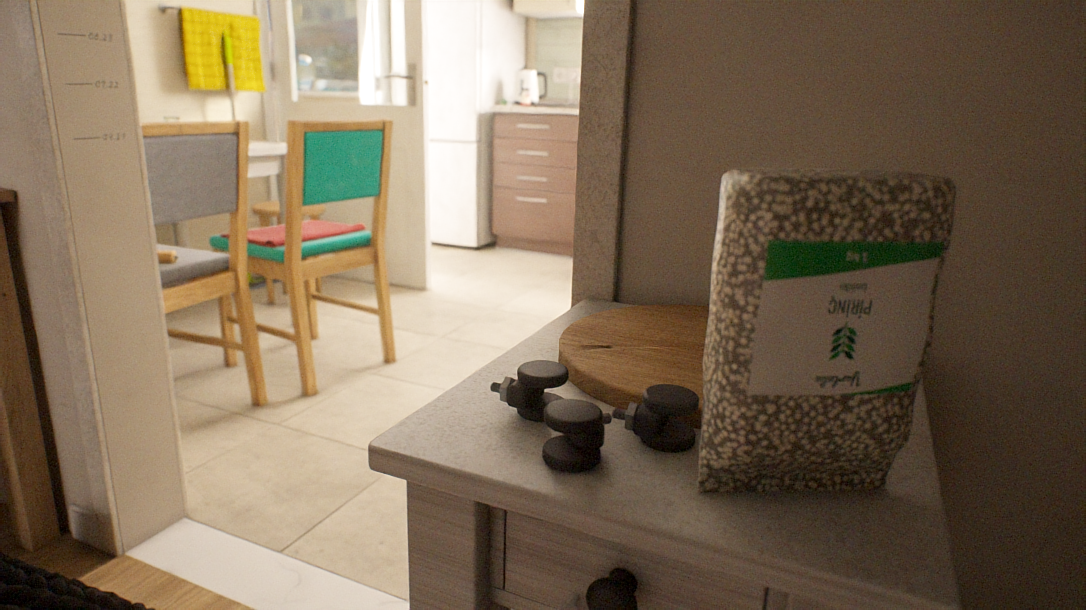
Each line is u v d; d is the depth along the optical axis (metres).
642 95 0.797
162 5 2.987
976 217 0.688
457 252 4.430
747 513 0.421
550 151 4.151
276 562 1.478
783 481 0.444
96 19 1.286
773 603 0.430
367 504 1.695
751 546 0.390
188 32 3.033
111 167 1.350
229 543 1.536
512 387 0.528
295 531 1.584
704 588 0.446
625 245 0.849
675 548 0.405
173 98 3.102
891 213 0.369
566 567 0.489
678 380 0.572
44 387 1.471
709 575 0.442
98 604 1.144
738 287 0.384
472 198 4.340
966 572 0.771
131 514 1.497
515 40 4.505
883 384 0.397
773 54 0.730
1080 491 0.706
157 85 3.025
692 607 0.453
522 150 4.226
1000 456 0.729
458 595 0.514
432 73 4.251
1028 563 0.743
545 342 0.705
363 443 1.988
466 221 4.398
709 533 0.401
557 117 4.081
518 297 3.475
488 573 0.522
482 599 0.519
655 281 0.844
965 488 0.751
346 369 2.515
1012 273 0.686
